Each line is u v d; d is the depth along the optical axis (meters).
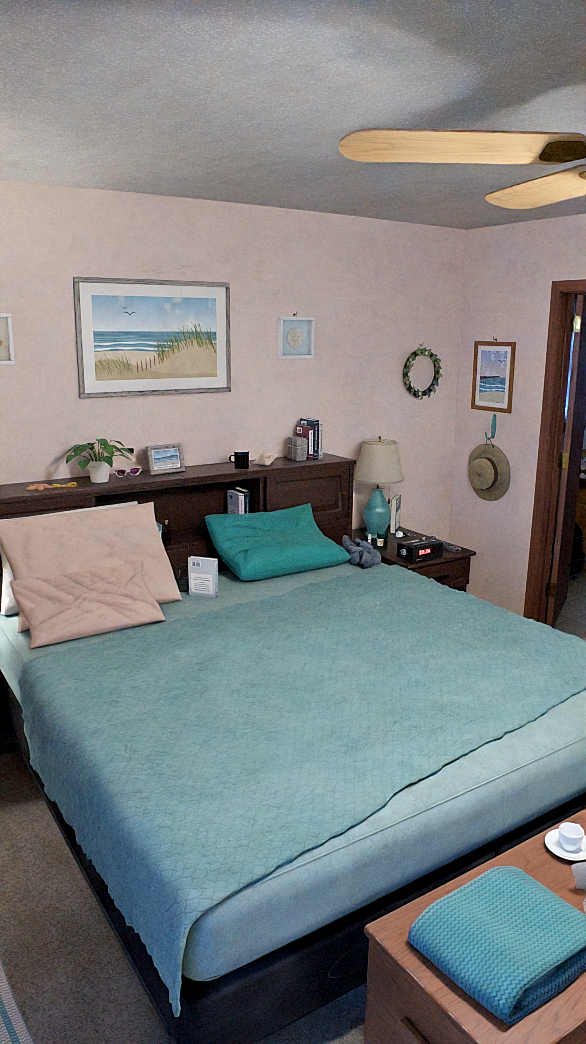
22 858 2.565
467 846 1.943
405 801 1.855
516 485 4.450
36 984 2.049
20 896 2.385
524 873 1.761
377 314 4.282
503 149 1.377
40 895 2.393
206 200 3.577
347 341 4.209
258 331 3.889
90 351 3.422
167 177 3.053
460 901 1.632
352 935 1.783
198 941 1.521
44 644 2.707
